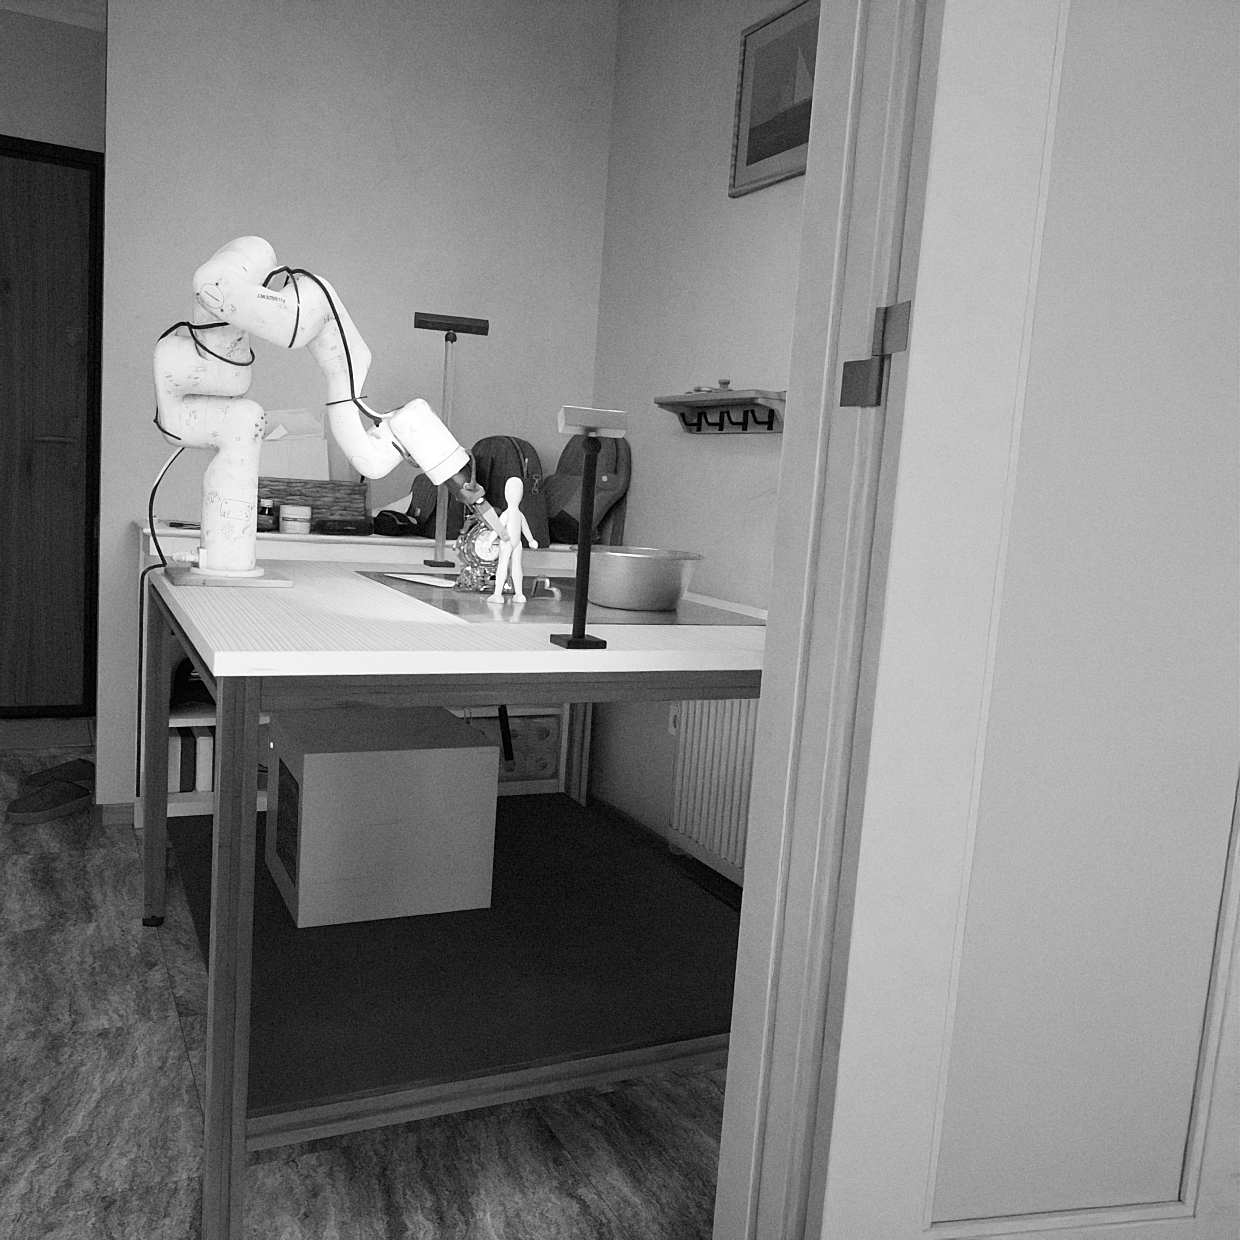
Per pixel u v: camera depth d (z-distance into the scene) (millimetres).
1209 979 1192
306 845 1939
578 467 3362
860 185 1093
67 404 4172
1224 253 1079
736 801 2667
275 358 3155
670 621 1874
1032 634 1089
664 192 3202
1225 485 1115
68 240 4099
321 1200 1600
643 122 3317
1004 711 1093
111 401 2984
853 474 1101
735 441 2867
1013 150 999
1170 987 1182
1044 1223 1171
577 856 2432
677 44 3143
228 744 1326
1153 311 1071
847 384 1107
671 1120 1865
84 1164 1642
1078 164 1033
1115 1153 1196
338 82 3128
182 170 2983
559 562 3247
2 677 4202
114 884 2701
